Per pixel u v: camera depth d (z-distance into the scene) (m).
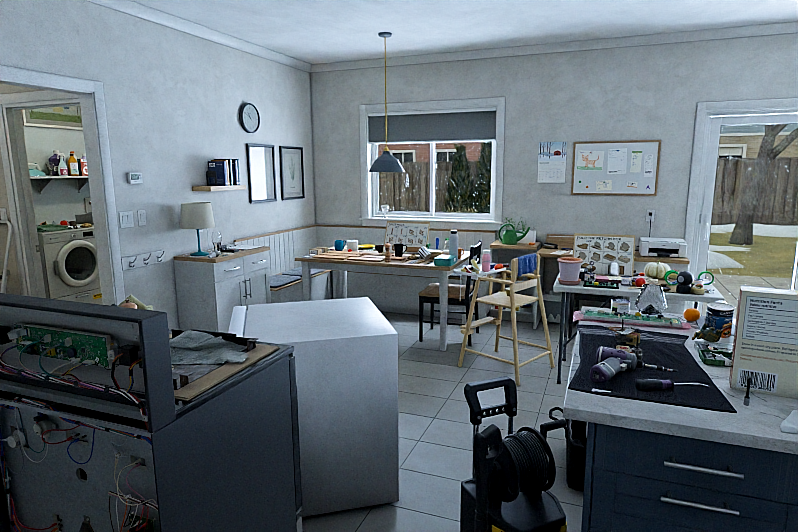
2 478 1.718
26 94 3.964
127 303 1.844
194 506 1.483
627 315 2.205
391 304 5.764
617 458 1.407
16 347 1.583
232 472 1.632
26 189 4.272
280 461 1.883
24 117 5.760
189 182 4.449
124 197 3.857
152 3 3.803
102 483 1.540
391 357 2.329
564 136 5.236
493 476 1.686
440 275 4.459
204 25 4.385
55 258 5.311
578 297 4.822
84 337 1.437
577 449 2.543
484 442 1.583
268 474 1.817
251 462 1.721
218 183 4.619
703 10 4.055
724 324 1.954
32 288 4.376
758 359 1.473
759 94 4.605
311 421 2.289
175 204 4.319
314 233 6.383
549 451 1.669
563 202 5.348
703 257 5.049
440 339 4.570
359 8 3.950
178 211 4.354
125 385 1.441
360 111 5.950
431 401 3.577
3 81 3.072
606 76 5.010
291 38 4.833
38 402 1.522
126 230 3.891
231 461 1.625
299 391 2.252
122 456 1.487
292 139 5.856
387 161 4.774
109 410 1.437
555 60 5.146
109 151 3.703
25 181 4.260
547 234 5.434
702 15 4.188
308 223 6.280
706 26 4.514
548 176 5.353
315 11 4.018
